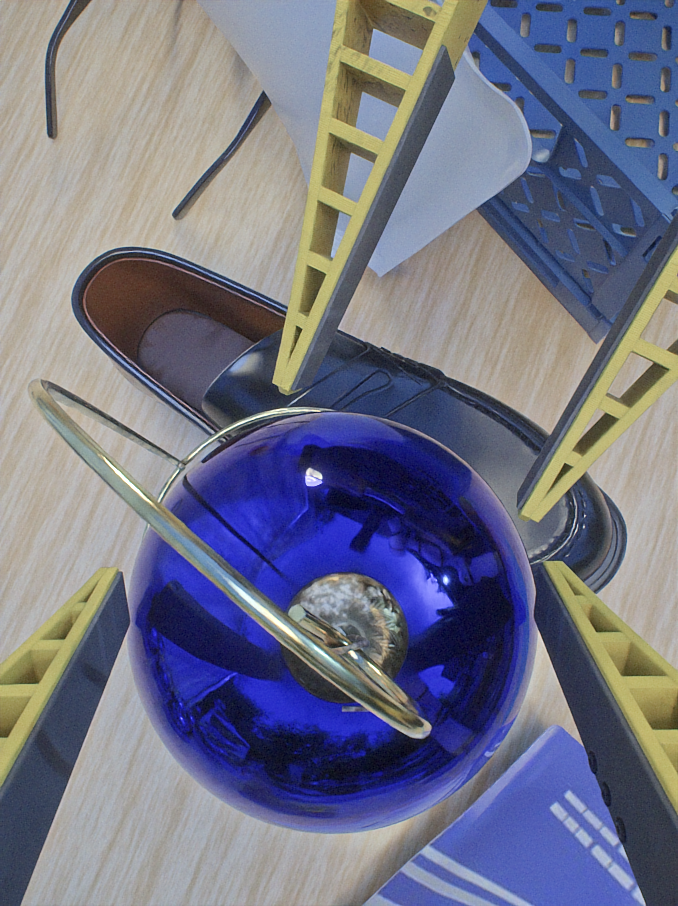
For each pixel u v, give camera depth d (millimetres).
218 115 452
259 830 382
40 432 425
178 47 462
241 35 338
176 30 464
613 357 136
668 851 95
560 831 316
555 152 329
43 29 470
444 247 430
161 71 460
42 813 112
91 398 427
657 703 118
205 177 419
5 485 421
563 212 359
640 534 396
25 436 425
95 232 444
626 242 331
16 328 436
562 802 323
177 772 389
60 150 455
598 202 419
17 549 414
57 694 118
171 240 440
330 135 143
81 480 419
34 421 426
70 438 95
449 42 137
